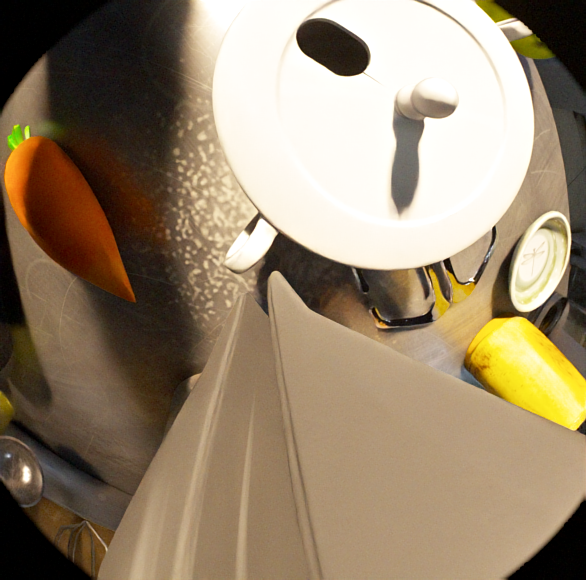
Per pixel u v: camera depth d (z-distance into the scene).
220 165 0.129
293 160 0.063
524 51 0.080
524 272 0.194
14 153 0.070
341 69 0.102
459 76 0.051
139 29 0.080
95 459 0.240
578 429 2.692
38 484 0.133
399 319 0.189
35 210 0.080
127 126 0.108
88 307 0.152
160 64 0.096
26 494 0.116
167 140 0.117
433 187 0.068
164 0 0.074
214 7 0.084
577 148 0.984
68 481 0.221
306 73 0.052
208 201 0.137
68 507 0.192
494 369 0.197
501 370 0.190
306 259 0.164
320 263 0.167
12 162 0.070
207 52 0.098
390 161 0.065
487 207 0.071
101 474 0.260
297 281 0.170
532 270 0.195
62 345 0.161
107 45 0.080
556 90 0.632
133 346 0.172
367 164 0.065
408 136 0.061
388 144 0.062
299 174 0.065
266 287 0.168
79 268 0.098
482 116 0.056
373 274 0.177
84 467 0.249
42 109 0.085
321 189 0.068
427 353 0.227
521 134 0.057
